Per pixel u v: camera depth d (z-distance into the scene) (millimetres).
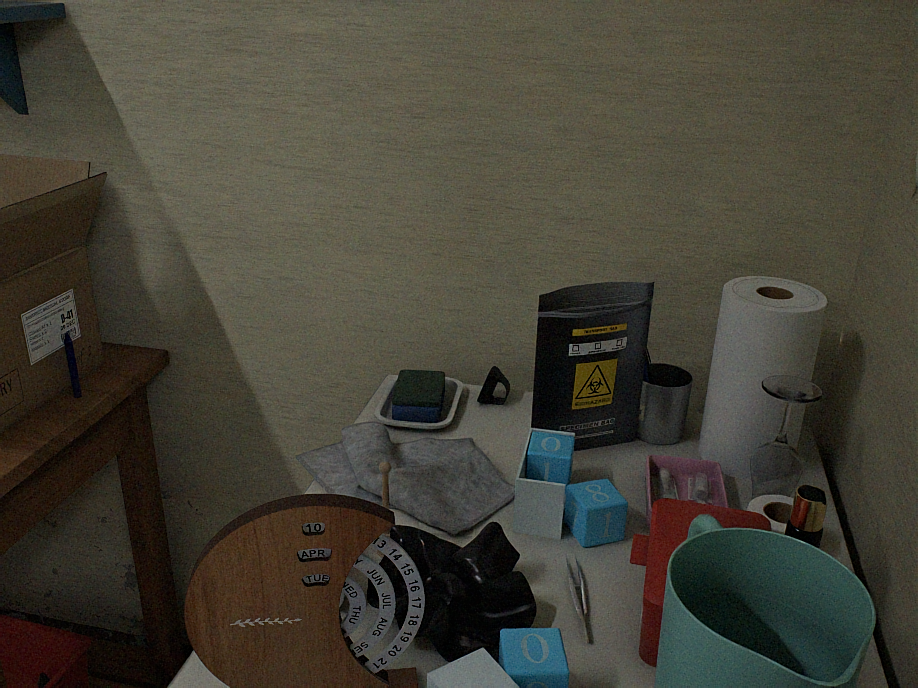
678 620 534
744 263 1133
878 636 848
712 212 1116
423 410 1129
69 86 1256
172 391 1436
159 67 1212
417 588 674
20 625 1508
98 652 1619
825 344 1151
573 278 1196
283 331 1339
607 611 819
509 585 788
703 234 1130
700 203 1115
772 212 1099
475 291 1237
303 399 1381
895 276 927
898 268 920
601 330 1005
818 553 582
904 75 980
